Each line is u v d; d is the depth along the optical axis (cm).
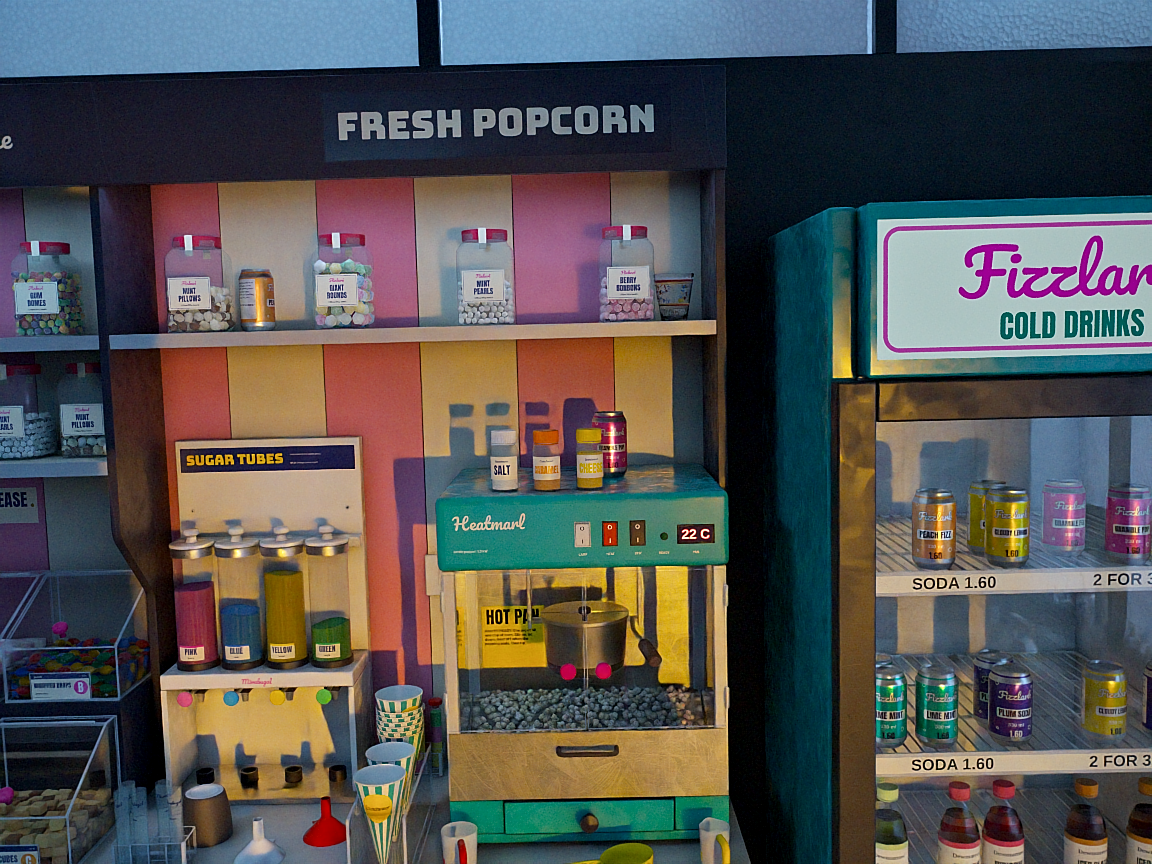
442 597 185.2
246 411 225.3
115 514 202.5
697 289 222.2
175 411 225.4
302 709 227.5
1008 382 156.6
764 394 218.2
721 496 183.7
